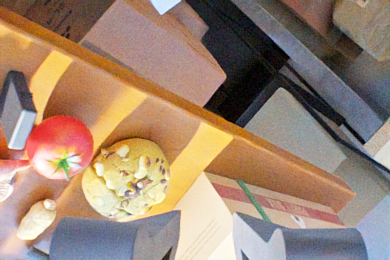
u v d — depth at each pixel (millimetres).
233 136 613
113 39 957
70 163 468
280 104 1260
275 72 1254
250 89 1914
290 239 124
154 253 148
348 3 1224
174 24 1147
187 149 591
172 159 591
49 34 456
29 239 568
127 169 519
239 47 1855
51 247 122
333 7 1290
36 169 465
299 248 123
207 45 1787
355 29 1194
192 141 587
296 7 1275
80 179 547
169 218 176
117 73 499
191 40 1155
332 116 1446
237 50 1859
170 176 558
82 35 932
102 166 522
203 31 1354
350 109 975
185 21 1307
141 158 524
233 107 1940
